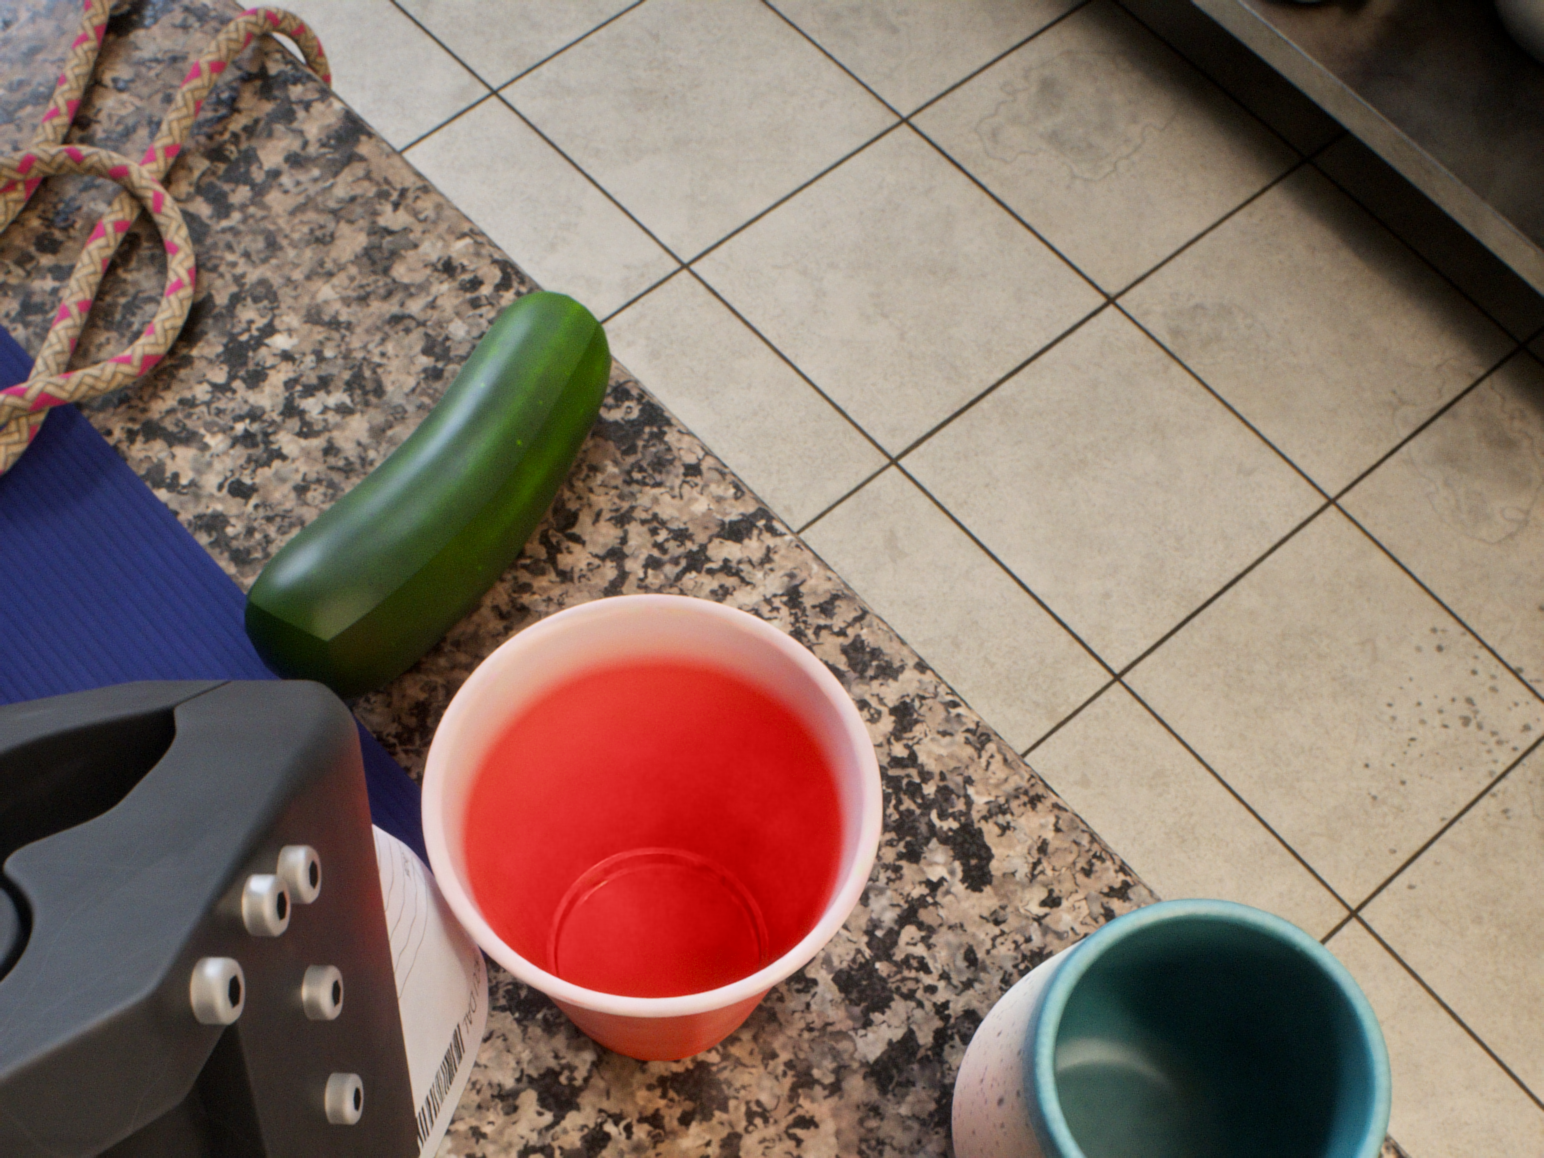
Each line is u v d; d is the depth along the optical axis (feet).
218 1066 0.476
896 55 4.935
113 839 0.479
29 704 0.631
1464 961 4.239
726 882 1.368
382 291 1.538
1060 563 4.497
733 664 1.086
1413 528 4.555
